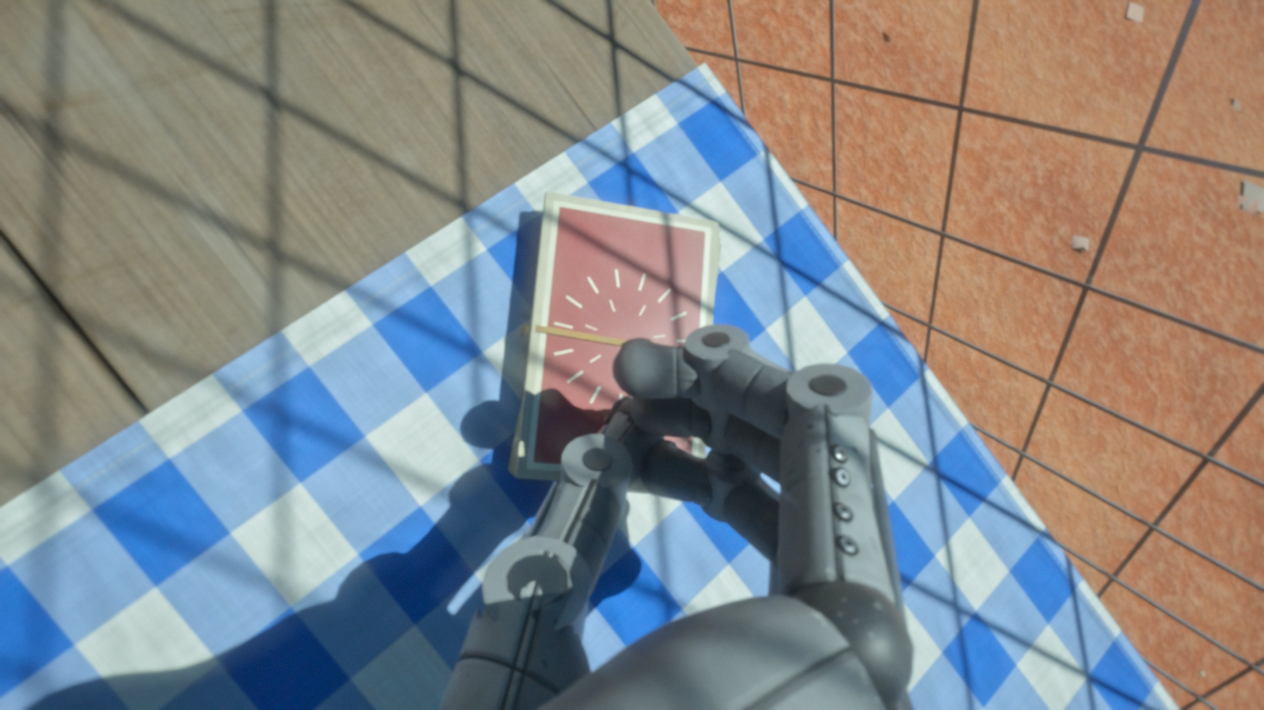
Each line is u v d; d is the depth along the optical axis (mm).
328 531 185
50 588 165
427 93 212
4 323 172
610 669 74
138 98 189
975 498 246
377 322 196
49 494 168
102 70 187
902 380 245
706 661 70
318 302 194
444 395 199
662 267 209
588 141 224
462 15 220
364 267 199
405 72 211
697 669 70
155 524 173
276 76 200
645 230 209
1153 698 256
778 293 236
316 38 205
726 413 151
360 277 198
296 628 179
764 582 218
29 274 179
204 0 198
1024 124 269
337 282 196
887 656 77
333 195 200
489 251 209
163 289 183
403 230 204
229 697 172
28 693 161
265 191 194
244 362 185
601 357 199
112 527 171
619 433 167
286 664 177
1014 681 239
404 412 195
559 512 145
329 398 190
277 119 198
